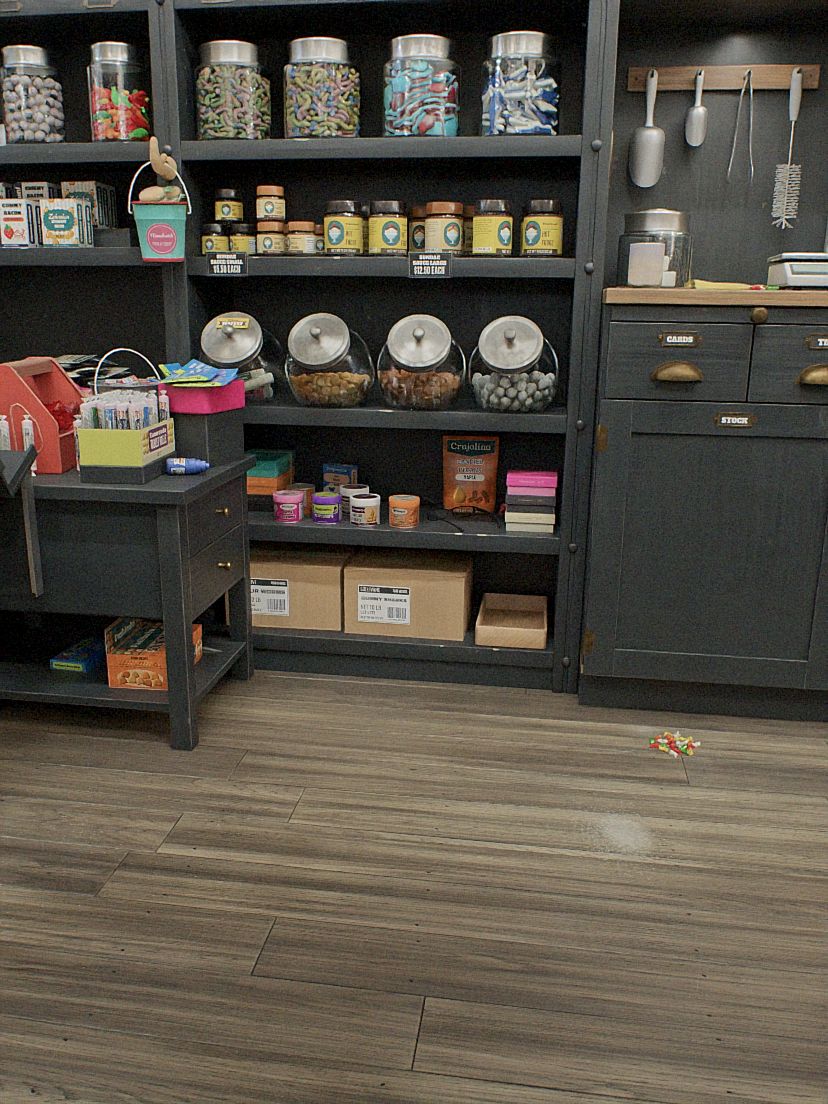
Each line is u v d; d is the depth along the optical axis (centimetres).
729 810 169.2
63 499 177.2
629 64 210.2
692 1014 120.2
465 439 230.4
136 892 143.7
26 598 187.4
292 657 228.9
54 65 206.8
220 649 217.1
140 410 177.7
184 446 196.6
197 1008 120.3
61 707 208.5
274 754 188.2
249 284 236.3
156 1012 119.5
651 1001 122.4
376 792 174.2
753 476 190.2
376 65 218.2
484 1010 120.6
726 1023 118.7
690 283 213.5
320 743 193.2
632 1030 117.5
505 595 244.5
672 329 184.3
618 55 210.1
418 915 139.3
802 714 205.7
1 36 219.7
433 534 214.3
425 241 206.5
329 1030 116.9
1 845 155.6
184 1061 111.8
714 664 201.1
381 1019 118.9
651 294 182.0
